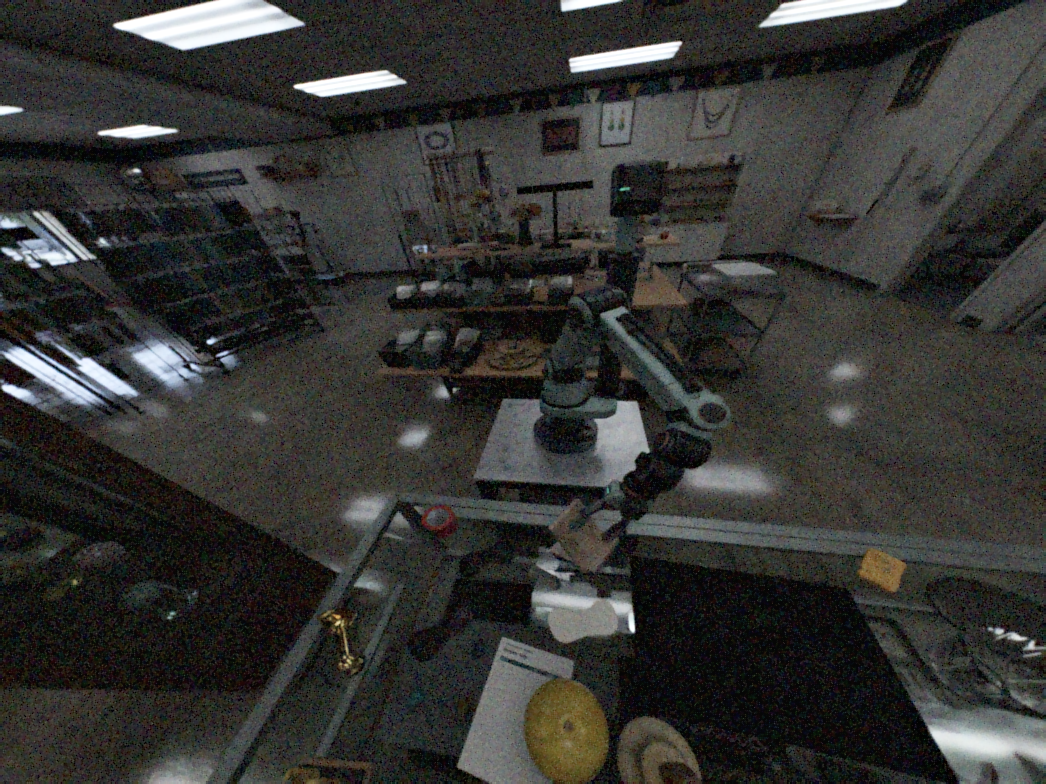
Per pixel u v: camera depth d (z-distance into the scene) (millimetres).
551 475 776
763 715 369
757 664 407
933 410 1983
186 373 3312
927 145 3332
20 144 4975
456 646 607
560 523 489
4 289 2104
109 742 980
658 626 450
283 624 980
